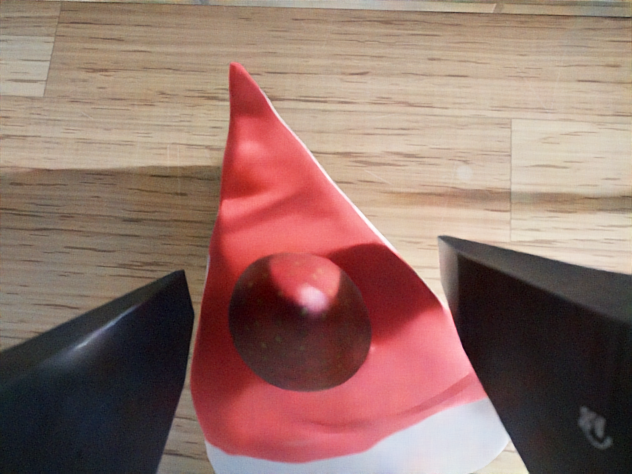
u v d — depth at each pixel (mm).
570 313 57
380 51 187
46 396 61
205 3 194
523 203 172
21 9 202
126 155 186
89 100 192
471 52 184
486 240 171
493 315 78
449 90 182
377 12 190
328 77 187
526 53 183
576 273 66
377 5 187
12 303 178
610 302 55
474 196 174
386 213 175
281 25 192
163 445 86
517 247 169
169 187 183
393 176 177
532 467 74
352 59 187
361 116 183
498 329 77
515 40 184
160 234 179
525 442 75
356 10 191
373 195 177
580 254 167
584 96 178
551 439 67
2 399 55
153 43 195
